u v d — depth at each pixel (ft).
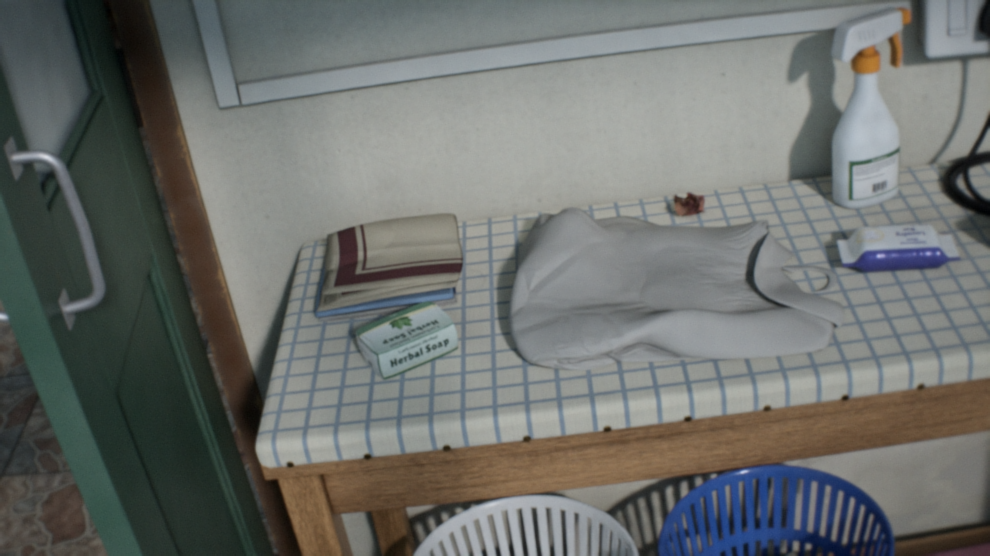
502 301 4.229
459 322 4.154
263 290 5.010
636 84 4.537
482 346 4.009
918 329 3.717
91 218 3.789
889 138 4.290
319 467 3.767
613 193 4.778
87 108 3.983
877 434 3.791
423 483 3.881
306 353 4.126
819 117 4.601
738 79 4.523
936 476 5.566
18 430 8.721
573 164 4.712
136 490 3.749
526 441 3.697
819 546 5.262
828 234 4.292
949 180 4.502
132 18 4.357
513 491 3.900
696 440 3.794
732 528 5.716
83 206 3.722
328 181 4.749
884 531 4.800
